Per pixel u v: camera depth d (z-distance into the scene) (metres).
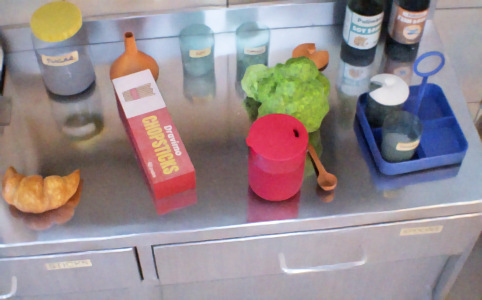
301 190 1.175
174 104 1.286
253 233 1.158
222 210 1.153
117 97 1.260
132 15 1.339
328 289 1.437
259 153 1.066
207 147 1.228
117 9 1.342
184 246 1.164
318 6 1.363
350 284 1.430
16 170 1.203
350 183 1.182
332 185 1.170
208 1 1.351
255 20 1.377
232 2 1.359
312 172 1.196
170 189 1.157
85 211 1.154
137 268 1.211
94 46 1.377
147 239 1.139
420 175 1.190
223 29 1.387
